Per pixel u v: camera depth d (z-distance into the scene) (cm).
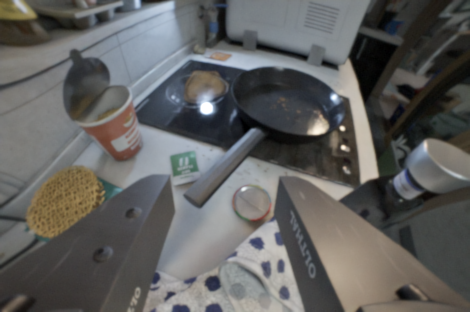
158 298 16.5
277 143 33.6
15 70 18.2
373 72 147.3
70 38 23.4
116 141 25.8
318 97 42.0
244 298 15.6
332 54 56.4
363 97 170.5
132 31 34.0
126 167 29.7
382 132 169.1
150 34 39.5
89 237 5.1
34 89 20.6
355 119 40.5
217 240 23.4
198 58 55.5
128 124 25.9
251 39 62.8
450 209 76.5
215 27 58.9
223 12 72.5
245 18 57.5
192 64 51.7
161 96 41.3
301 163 31.1
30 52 19.5
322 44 55.3
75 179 21.7
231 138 33.9
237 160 23.8
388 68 179.3
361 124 39.6
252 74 42.3
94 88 23.5
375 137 163.8
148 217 6.5
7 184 20.1
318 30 52.2
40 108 22.0
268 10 52.9
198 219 25.1
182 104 39.6
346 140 35.1
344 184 28.8
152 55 43.3
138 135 29.9
